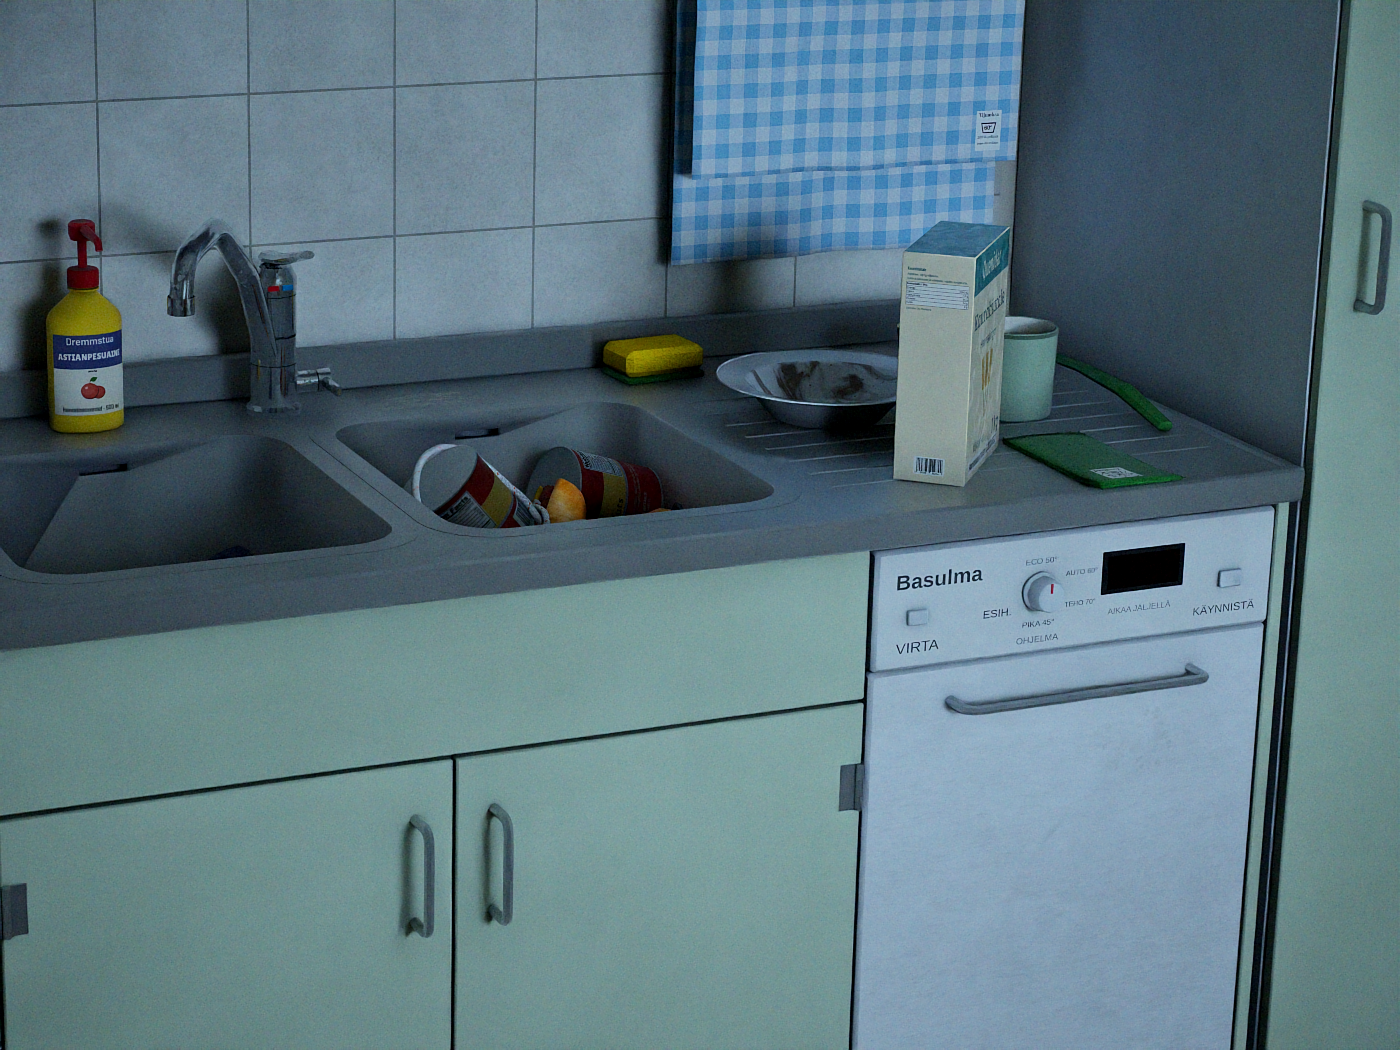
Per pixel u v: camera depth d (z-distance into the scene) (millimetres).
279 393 3304
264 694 2851
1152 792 3278
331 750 2892
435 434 3332
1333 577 3300
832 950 3170
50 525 3187
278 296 3276
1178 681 3207
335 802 2907
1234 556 3239
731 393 3445
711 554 2974
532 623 2941
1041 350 3343
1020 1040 3293
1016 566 3135
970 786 3185
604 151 3481
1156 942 3331
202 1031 2914
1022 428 3345
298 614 2822
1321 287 3213
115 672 2789
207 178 3310
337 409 3345
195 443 3229
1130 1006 3339
